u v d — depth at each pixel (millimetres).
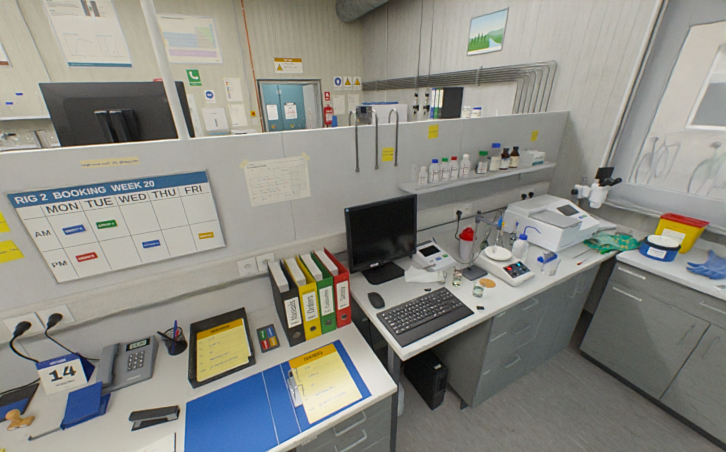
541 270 1547
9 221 967
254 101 4166
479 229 2036
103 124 1182
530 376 1946
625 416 1692
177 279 1246
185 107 1328
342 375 1163
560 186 2381
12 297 1045
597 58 1983
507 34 2499
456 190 1940
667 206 1771
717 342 1407
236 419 1016
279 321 1463
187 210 1202
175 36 3501
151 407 1066
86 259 1095
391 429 1364
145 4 929
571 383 1892
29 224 987
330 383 1130
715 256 1599
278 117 6401
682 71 1599
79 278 1110
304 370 1185
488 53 2696
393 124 1522
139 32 3346
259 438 957
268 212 1380
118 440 964
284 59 4144
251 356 1196
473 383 1590
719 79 1492
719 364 1417
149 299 1223
